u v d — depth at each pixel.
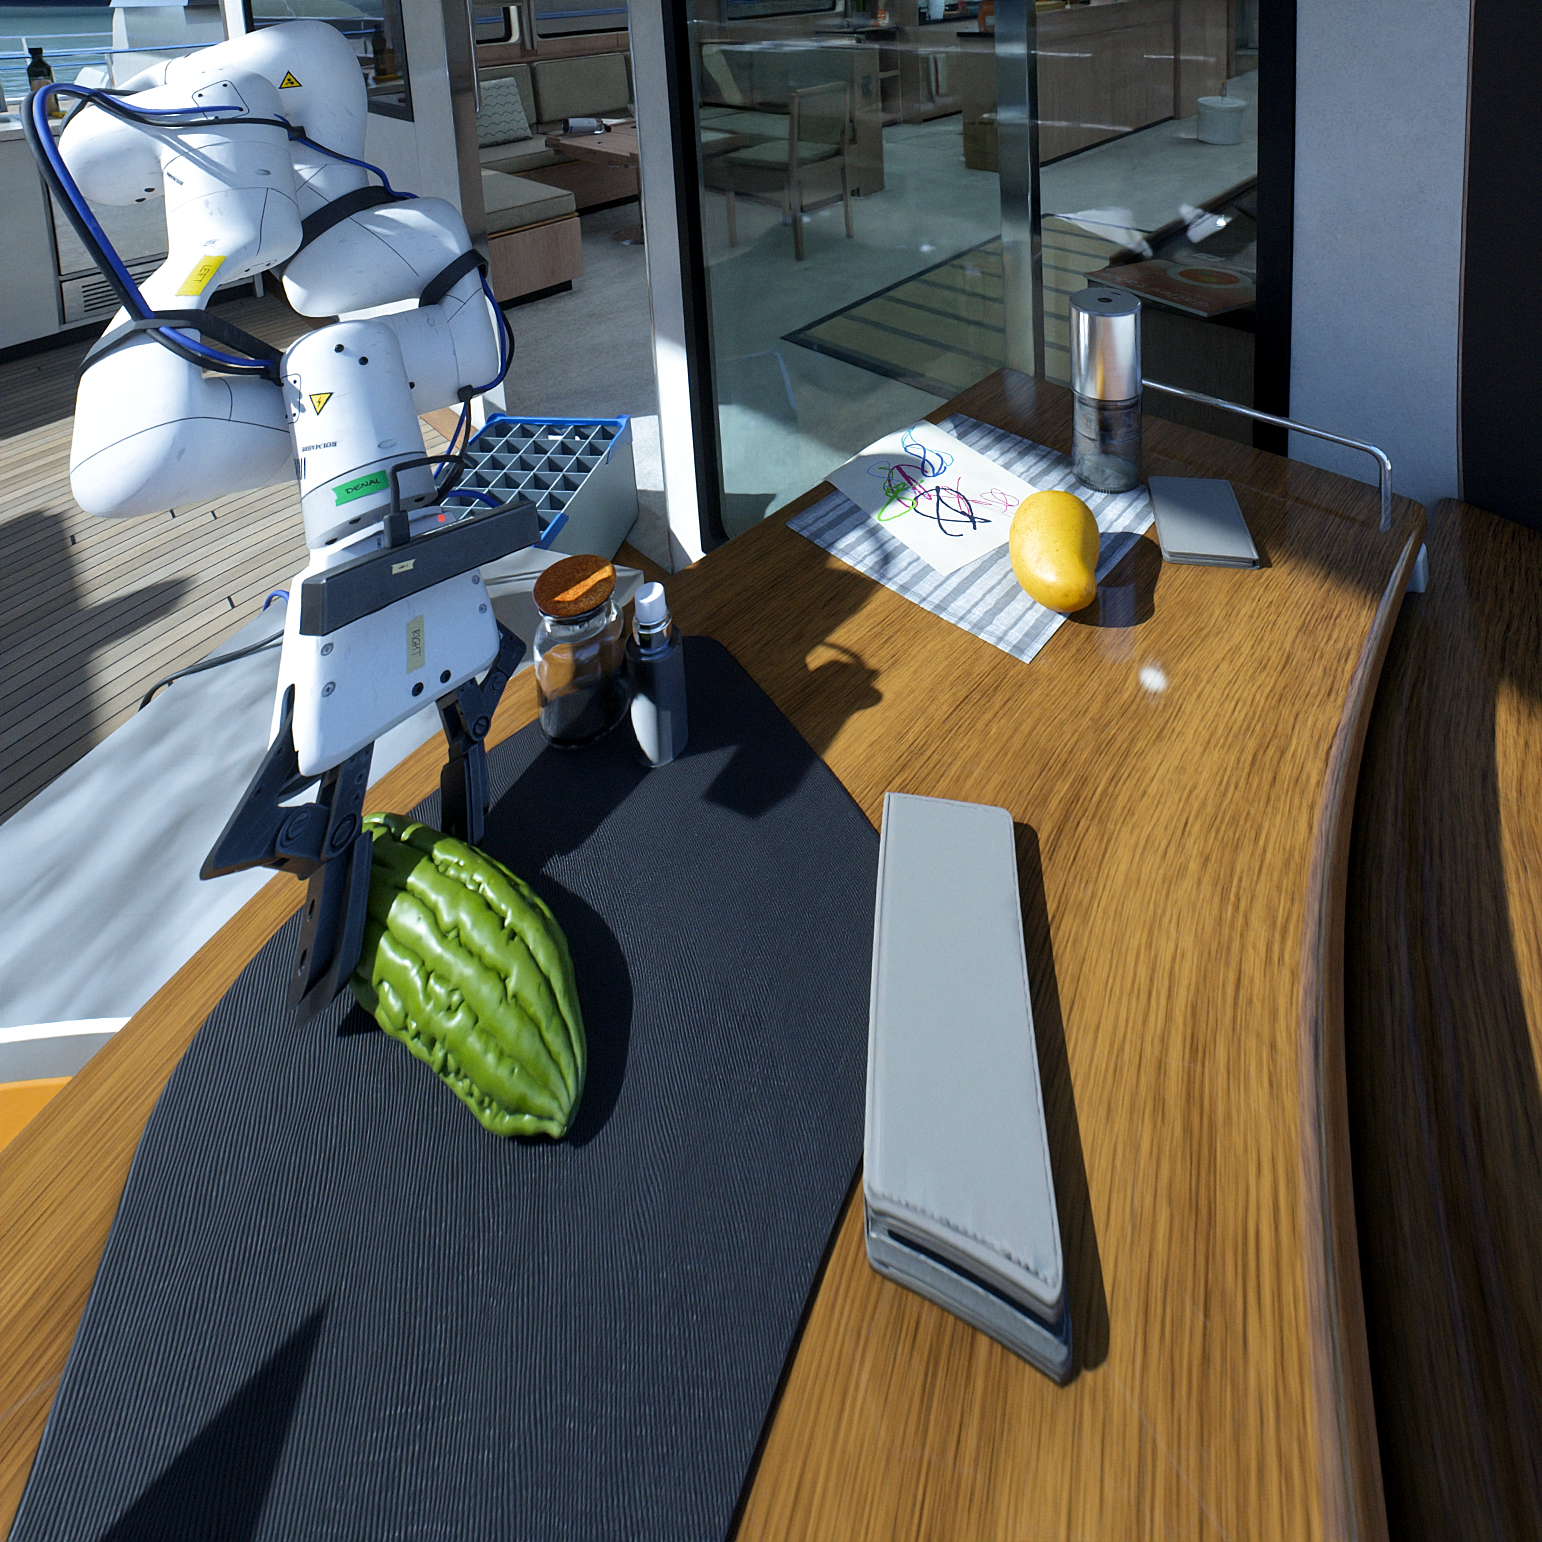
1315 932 0.494
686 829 0.522
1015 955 0.460
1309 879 0.508
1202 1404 0.409
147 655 1.925
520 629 0.814
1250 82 8.890
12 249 3.410
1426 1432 0.467
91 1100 0.512
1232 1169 0.437
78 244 3.510
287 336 3.473
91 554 2.269
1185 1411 0.408
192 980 0.529
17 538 2.402
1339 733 0.576
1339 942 0.508
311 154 0.806
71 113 0.700
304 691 0.497
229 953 0.531
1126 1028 0.457
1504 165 0.829
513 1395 0.417
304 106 0.811
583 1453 0.408
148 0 6.941
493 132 4.963
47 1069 0.643
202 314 0.578
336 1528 0.416
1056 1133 0.436
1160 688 0.599
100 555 2.257
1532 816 0.623
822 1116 0.436
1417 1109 0.515
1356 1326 0.437
